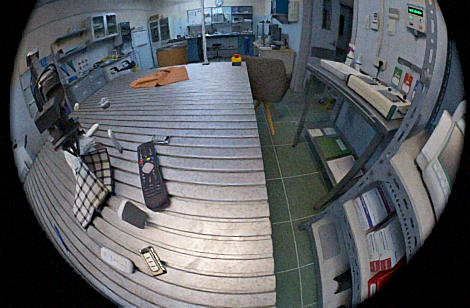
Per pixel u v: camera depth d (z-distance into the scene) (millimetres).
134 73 1060
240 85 693
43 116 65
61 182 153
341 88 609
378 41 599
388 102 337
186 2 3886
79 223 88
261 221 201
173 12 4049
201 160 324
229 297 72
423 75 92
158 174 257
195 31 4485
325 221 569
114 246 102
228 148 369
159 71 829
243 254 148
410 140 234
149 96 627
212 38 4741
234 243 166
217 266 127
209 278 104
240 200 240
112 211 170
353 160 833
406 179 139
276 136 1559
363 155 458
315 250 437
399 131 194
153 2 3684
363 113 418
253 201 244
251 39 4173
